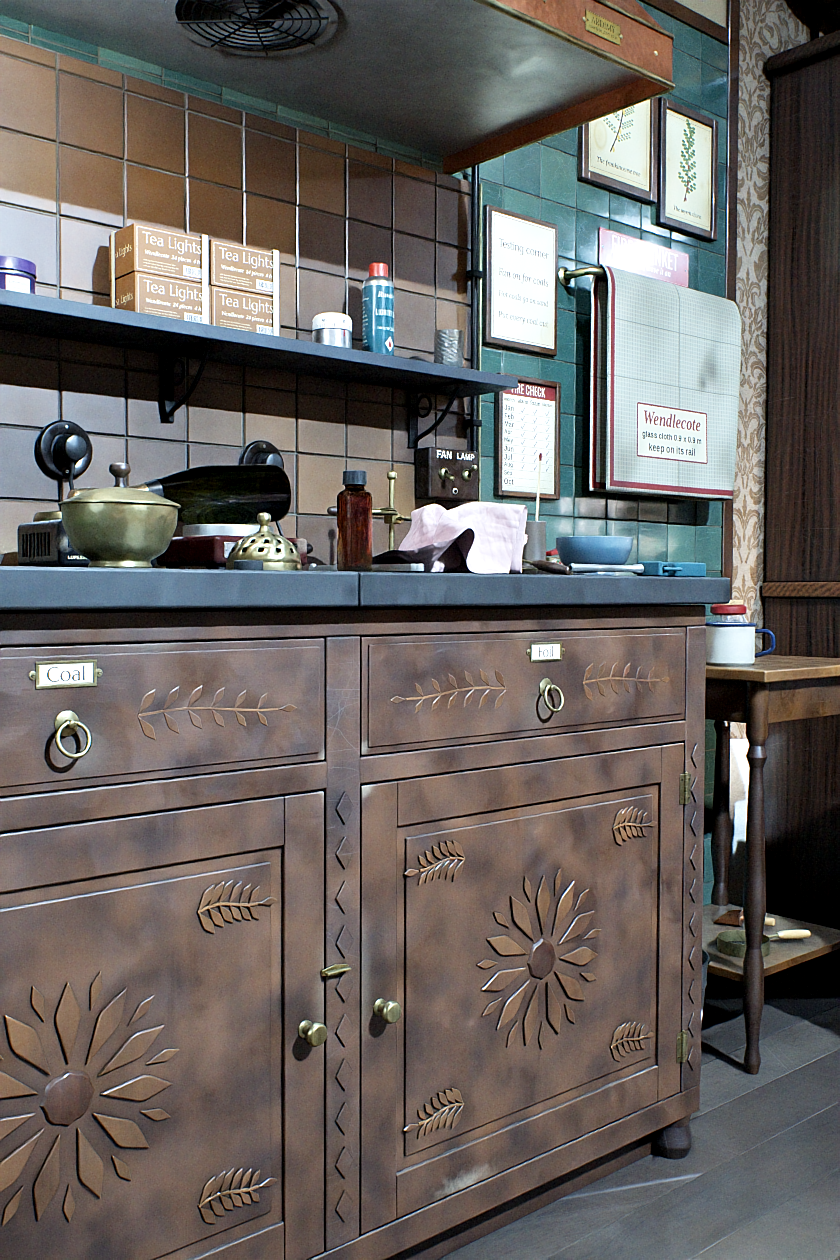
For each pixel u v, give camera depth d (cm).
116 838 119.7
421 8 161.1
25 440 165.6
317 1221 137.8
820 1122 198.7
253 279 176.8
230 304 174.4
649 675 174.7
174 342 170.6
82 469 169.9
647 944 177.1
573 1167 167.3
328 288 198.9
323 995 137.5
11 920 113.0
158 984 123.5
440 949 149.6
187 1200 126.6
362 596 135.7
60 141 167.8
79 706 116.4
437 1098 150.0
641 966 176.3
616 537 182.8
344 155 200.4
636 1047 175.7
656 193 255.3
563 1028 165.3
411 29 167.1
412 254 210.9
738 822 286.6
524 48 172.9
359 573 135.6
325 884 137.3
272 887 133.0
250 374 189.4
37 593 110.4
